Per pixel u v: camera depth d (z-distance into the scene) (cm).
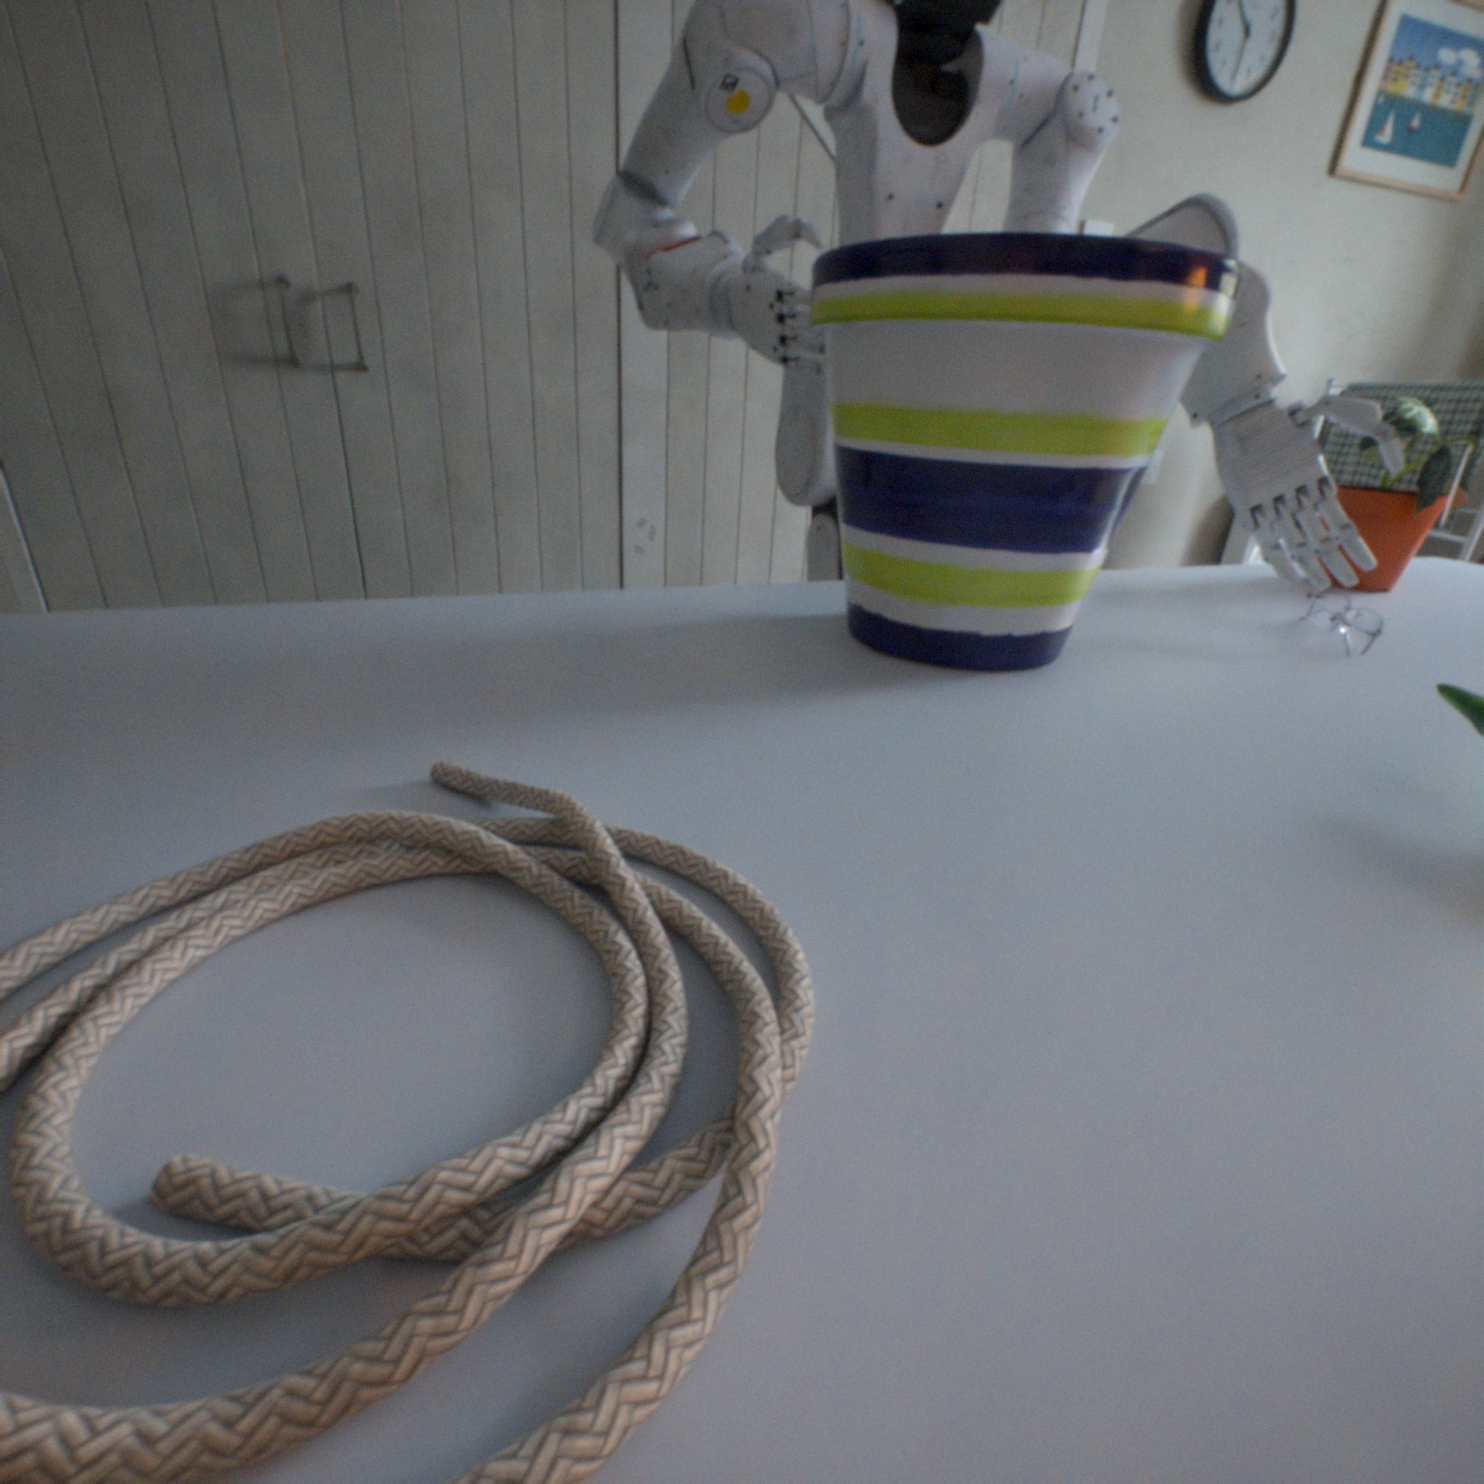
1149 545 229.0
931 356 46.2
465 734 41.8
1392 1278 17.7
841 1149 20.0
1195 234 68.2
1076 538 51.3
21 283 126.8
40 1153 17.5
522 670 51.4
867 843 33.8
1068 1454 14.4
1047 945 28.0
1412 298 224.4
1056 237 40.7
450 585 168.2
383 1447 14.0
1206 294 43.7
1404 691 57.6
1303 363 220.8
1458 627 77.7
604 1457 13.5
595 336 158.0
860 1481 13.9
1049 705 50.8
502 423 158.8
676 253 81.1
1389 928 30.2
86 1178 18.2
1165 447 216.5
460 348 151.0
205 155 127.9
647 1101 18.9
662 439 170.2
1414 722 51.6
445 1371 15.1
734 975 23.8
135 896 26.1
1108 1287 17.2
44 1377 14.6
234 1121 19.8
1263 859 34.4
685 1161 18.2
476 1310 14.8
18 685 44.5
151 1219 17.4
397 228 140.2
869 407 50.8
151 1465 12.8
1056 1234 18.2
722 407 172.2
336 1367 14.0
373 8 127.5
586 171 146.2
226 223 132.2
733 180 155.0
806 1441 14.4
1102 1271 17.5
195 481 145.4
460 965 25.4
